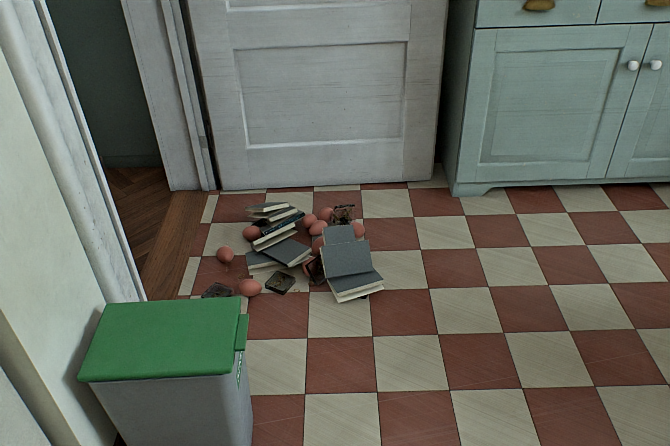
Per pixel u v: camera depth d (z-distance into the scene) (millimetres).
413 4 1893
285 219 1979
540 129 2043
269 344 1661
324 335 1683
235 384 1148
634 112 2003
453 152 2196
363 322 1721
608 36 1830
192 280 1899
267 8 1886
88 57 2190
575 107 1989
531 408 1459
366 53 2006
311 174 2299
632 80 1927
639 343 1621
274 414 1468
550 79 1922
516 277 1862
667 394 1481
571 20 1797
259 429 1434
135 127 2383
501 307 1754
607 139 2070
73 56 2187
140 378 1075
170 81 2046
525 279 1853
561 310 1736
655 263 1896
